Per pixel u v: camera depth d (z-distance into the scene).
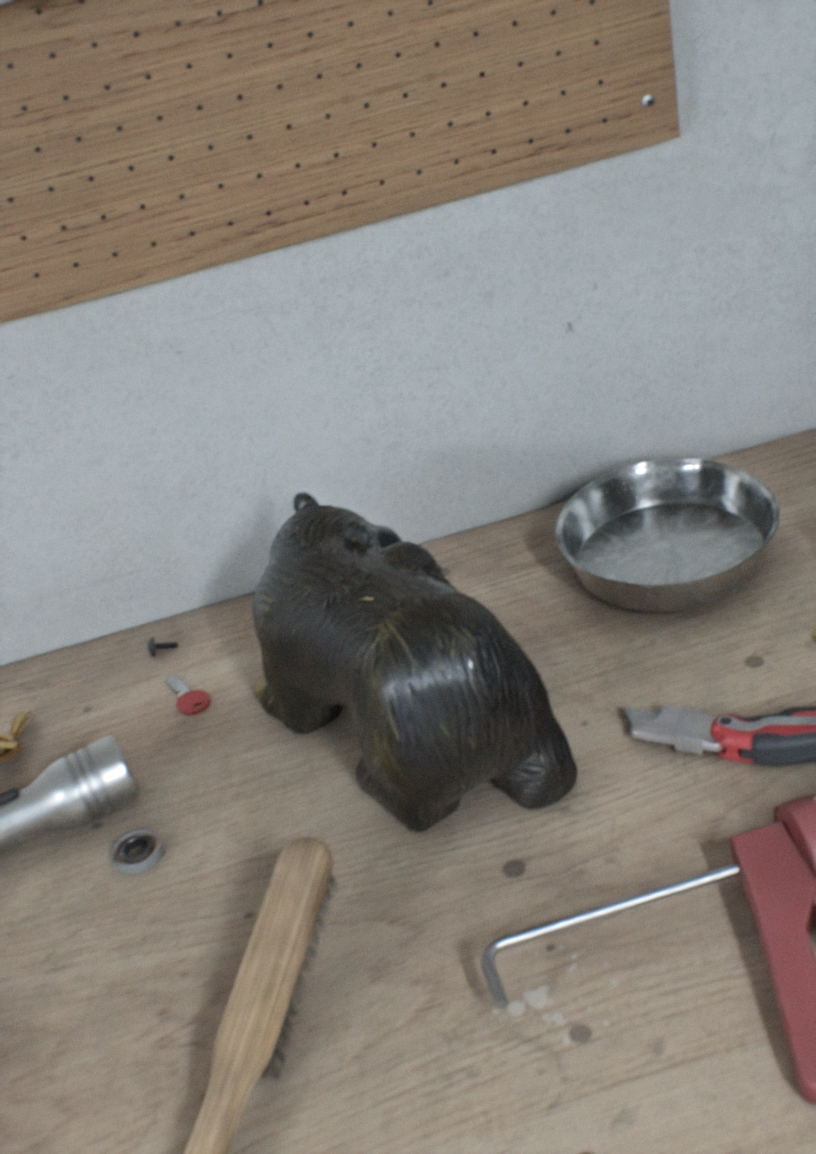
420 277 1.115
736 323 1.193
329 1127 0.819
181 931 0.946
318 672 0.987
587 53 1.037
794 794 0.944
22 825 1.010
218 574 1.204
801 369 1.227
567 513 1.148
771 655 1.046
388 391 1.156
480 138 1.050
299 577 0.995
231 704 1.107
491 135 1.050
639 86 1.056
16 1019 0.916
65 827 1.038
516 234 1.115
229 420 1.139
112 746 1.022
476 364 1.161
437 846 0.962
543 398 1.188
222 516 1.178
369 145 1.035
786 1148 0.765
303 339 1.119
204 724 1.095
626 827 0.947
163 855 1.000
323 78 1.006
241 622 1.183
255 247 1.053
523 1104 0.809
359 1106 0.826
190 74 0.987
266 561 1.207
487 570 1.178
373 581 0.958
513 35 1.020
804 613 1.074
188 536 1.181
